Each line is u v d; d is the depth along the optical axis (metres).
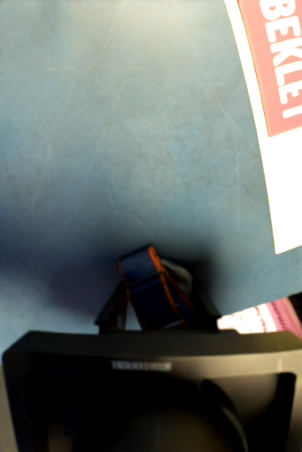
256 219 0.176
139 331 0.115
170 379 0.084
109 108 0.130
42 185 0.149
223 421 0.078
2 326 0.216
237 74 0.125
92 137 0.137
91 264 0.184
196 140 0.143
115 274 0.191
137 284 0.168
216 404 0.084
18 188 0.148
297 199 0.169
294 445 0.083
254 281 0.210
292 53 0.117
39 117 0.128
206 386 0.091
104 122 0.133
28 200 0.153
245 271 0.202
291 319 0.332
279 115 0.136
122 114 0.132
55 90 0.122
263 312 0.331
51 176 0.147
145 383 0.084
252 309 0.336
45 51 0.111
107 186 0.153
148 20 0.108
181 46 0.116
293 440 0.083
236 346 0.090
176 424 0.069
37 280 0.189
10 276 0.185
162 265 0.176
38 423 0.093
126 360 0.084
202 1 0.105
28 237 0.168
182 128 0.139
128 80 0.123
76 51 0.113
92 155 0.142
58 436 0.100
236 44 0.116
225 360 0.083
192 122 0.137
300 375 0.083
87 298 0.203
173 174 0.153
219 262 0.194
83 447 0.069
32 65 0.114
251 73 0.124
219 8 0.107
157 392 0.084
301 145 0.148
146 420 0.071
